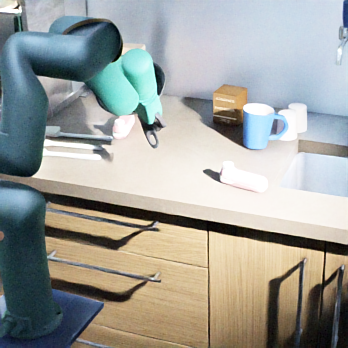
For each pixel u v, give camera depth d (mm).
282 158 2086
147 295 2097
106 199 1972
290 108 2215
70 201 2047
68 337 1503
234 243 1910
